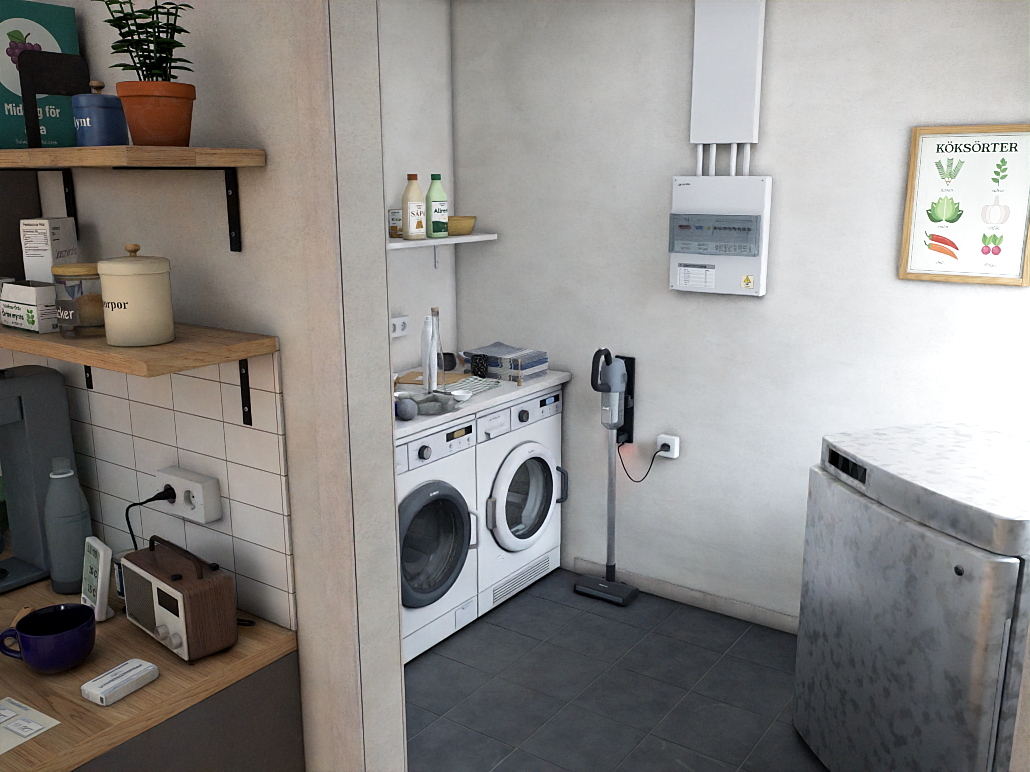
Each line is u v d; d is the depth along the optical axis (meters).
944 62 2.866
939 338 3.027
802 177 3.182
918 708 2.279
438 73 3.882
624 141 3.543
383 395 1.569
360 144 1.451
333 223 1.429
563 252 3.796
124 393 1.864
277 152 1.487
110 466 1.948
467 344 4.182
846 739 2.555
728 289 3.351
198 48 1.549
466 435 3.395
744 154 3.250
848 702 2.534
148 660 1.590
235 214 1.561
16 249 1.893
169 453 1.812
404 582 3.145
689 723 2.947
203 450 1.745
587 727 2.927
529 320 3.959
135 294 1.454
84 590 1.753
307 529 1.624
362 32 1.424
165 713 1.478
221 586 1.585
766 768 2.723
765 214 3.230
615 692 3.125
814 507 2.668
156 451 1.837
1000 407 2.961
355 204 1.459
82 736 1.375
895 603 2.320
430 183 3.930
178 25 1.567
